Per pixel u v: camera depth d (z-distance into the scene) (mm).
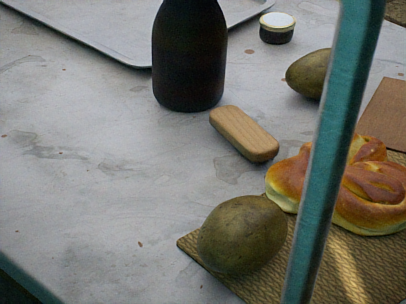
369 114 907
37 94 938
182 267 720
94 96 937
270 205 707
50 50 1019
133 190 803
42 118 899
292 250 447
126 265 720
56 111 911
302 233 427
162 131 884
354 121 361
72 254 730
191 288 700
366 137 830
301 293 469
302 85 906
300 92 917
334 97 349
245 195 725
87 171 826
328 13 1115
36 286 704
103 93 943
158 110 917
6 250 732
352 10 313
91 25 1068
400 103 926
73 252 732
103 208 781
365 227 743
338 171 387
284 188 764
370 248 739
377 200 739
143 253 733
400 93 945
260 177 824
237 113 866
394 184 751
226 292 697
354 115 358
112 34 1050
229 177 823
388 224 733
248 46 1037
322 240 431
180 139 873
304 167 776
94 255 729
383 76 986
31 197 792
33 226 758
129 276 709
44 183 809
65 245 739
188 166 836
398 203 739
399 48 1041
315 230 421
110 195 796
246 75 981
